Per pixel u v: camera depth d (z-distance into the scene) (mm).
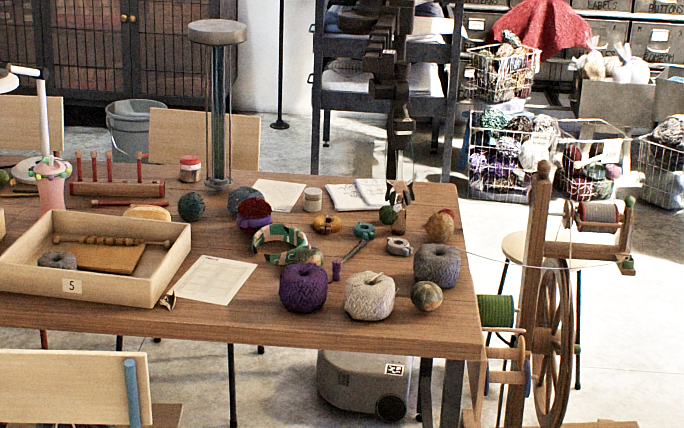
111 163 2824
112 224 2309
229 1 5369
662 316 3723
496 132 4727
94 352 1709
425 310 2049
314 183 2748
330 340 1981
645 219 4619
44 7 5080
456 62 4227
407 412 3055
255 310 2048
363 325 2009
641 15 5194
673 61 5263
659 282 3996
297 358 3323
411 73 4494
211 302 2069
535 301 2605
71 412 1782
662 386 3262
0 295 2059
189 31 2469
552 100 5506
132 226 2302
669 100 4976
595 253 2550
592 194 4786
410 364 3033
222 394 3102
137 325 1996
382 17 2762
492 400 3139
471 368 2149
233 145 3049
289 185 2721
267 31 5761
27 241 2199
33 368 1722
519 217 4572
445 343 1967
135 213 2363
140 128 4739
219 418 2981
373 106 4329
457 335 1988
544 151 4628
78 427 1945
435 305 2040
